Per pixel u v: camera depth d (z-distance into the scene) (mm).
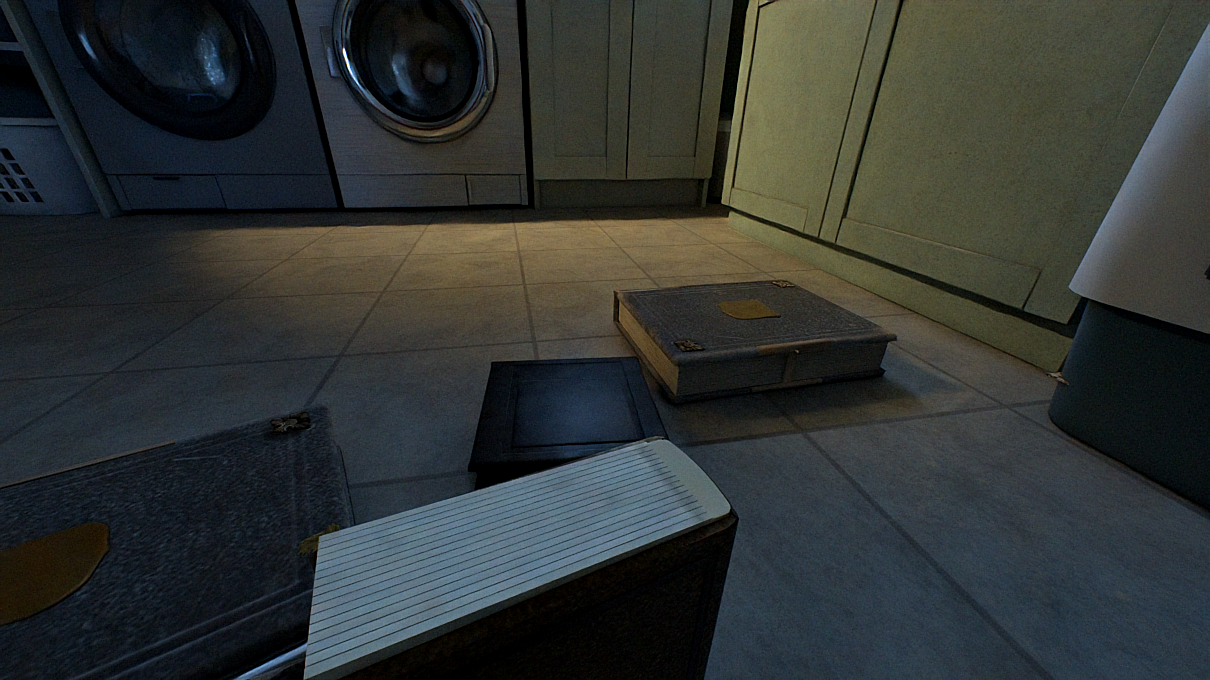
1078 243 498
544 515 144
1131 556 321
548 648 128
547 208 1595
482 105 1359
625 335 621
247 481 294
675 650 163
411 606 116
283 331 638
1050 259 524
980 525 343
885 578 301
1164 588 299
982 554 319
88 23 1134
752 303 596
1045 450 424
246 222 1300
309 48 1254
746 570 305
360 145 1379
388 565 126
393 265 937
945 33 632
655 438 185
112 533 257
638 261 991
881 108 743
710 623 166
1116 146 462
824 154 870
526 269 925
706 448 419
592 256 1023
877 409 481
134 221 1286
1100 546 328
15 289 774
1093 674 251
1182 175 341
